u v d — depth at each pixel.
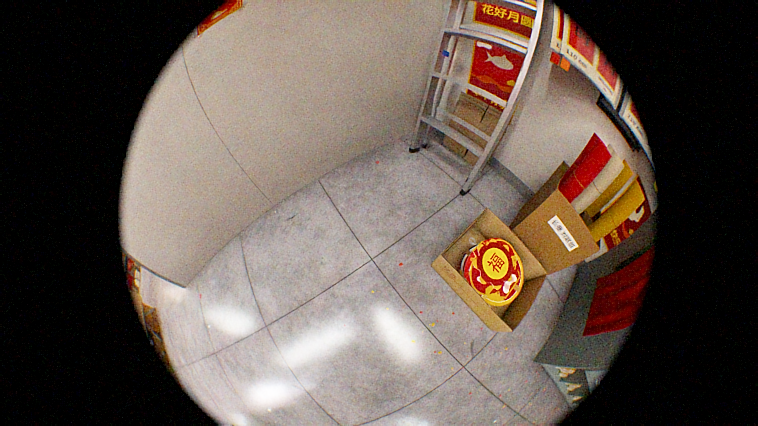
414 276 0.624
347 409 0.325
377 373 0.430
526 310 0.387
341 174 0.902
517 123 0.598
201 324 0.396
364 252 0.678
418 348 0.480
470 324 0.510
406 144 1.023
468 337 0.484
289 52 0.321
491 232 0.633
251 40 0.179
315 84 0.499
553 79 0.275
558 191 0.335
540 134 0.517
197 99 0.183
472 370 0.403
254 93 0.360
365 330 0.522
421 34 0.497
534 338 0.416
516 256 0.523
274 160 0.634
